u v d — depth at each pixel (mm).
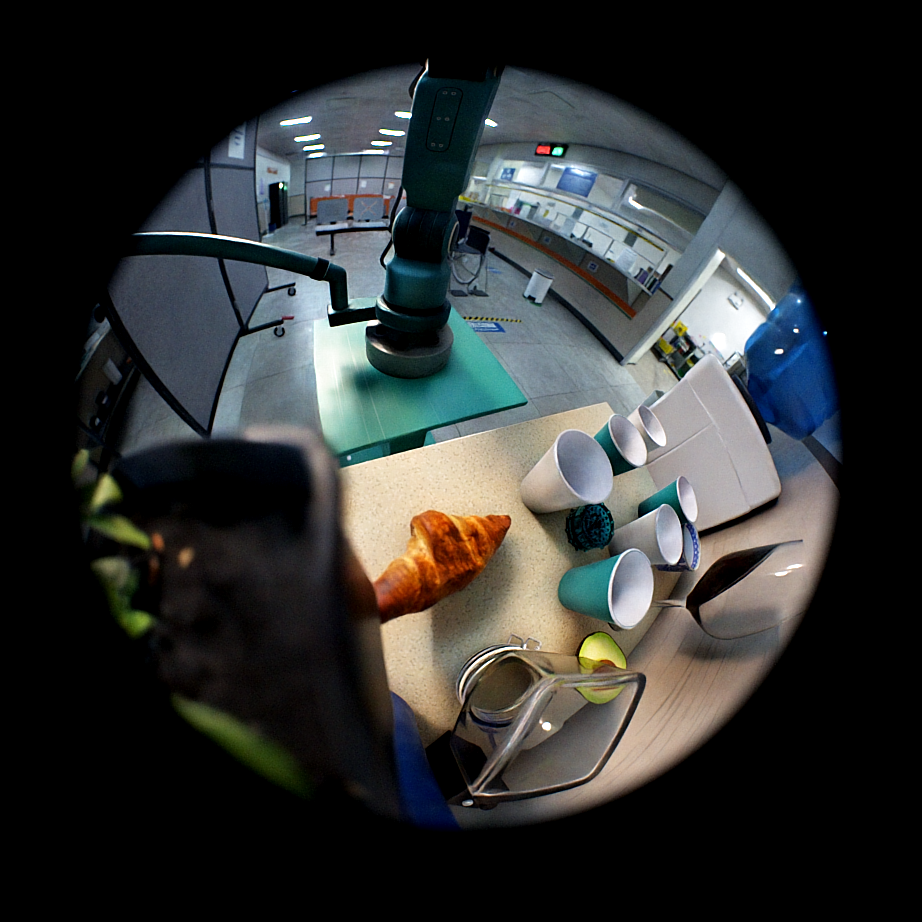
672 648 124
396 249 199
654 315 1663
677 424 329
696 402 278
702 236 652
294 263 162
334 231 1998
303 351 1208
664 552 190
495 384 376
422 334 302
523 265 3124
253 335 1183
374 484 221
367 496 213
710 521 265
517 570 211
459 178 118
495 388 371
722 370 210
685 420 310
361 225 1988
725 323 1966
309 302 1494
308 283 1671
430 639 160
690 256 921
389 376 330
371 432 279
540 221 2153
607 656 143
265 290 1243
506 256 3364
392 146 2958
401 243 187
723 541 214
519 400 372
